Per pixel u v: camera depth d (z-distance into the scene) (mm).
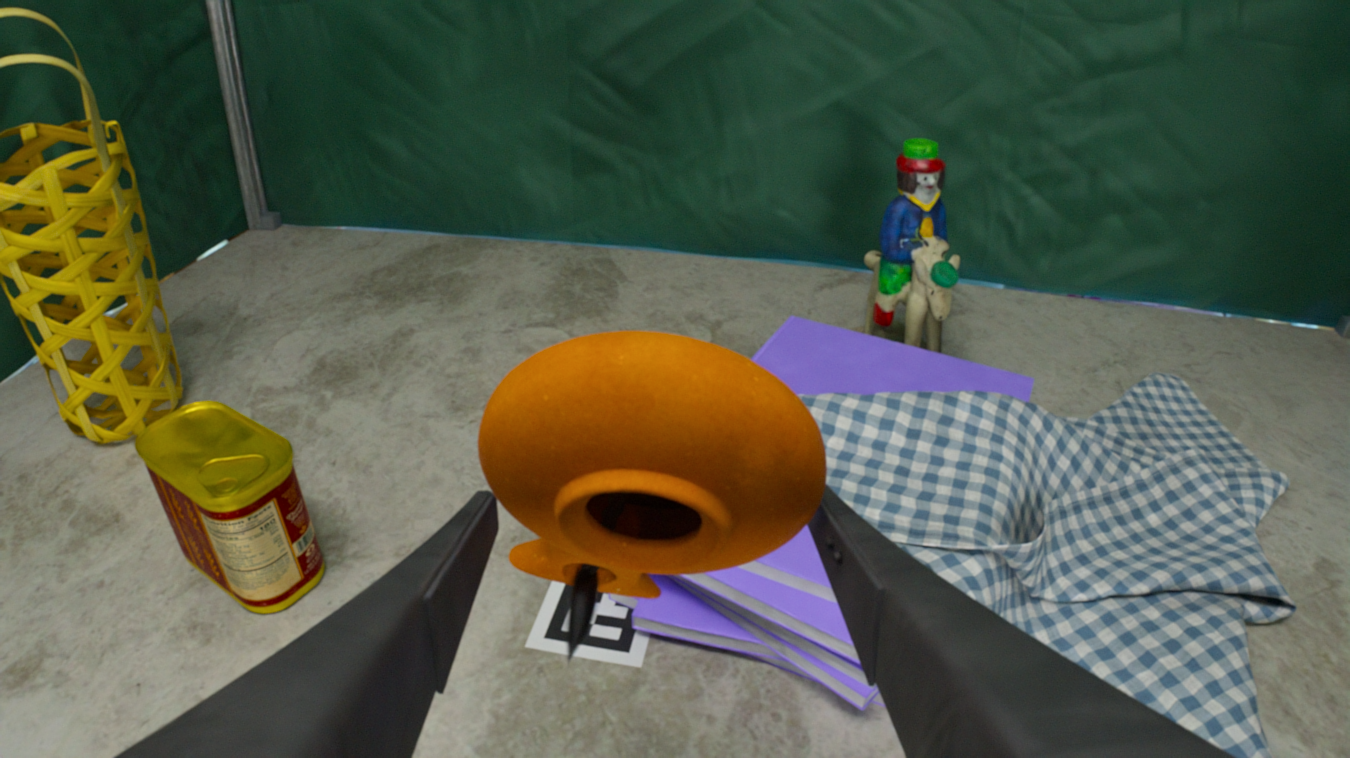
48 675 343
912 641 103
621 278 756
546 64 748
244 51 816
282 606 391
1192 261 681
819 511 161
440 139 813
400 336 661
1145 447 501
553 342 649
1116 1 591
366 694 90
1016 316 686
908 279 567
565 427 137
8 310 602
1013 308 700
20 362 617
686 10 692
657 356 133
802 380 474
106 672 348
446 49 763
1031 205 699
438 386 592
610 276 761
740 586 342
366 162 851
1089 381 587
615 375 132
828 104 708
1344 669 333
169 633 374
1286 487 449
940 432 411
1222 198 645
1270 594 353
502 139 797
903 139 700
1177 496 429
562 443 139
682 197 783
